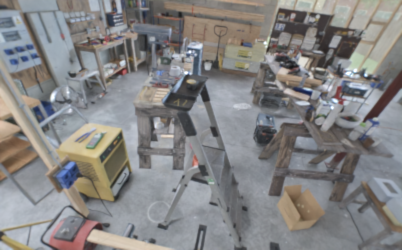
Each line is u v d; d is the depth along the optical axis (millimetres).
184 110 910
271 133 2870
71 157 1525
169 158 2535
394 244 1715
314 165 2723
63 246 1376
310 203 1924
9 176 1552
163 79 2515
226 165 1678
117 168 1841
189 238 1743
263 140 2922
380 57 8741
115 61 4387
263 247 1747
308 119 1956
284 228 1915
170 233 1761
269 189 2199
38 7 2756
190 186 2208
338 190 2198
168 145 2743
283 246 1773
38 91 2972
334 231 1945
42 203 1864
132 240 827
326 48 5592
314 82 2784
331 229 1960
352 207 2207
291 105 4062
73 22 3243
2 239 1113
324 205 2189
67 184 1375
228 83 4923
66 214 1802
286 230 1901
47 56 2926
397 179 2668
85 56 3829
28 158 2213
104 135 1695
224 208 1348
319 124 1909
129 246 807
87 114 3154
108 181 1720
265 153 2562
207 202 2062
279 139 2219
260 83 3976
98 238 820
